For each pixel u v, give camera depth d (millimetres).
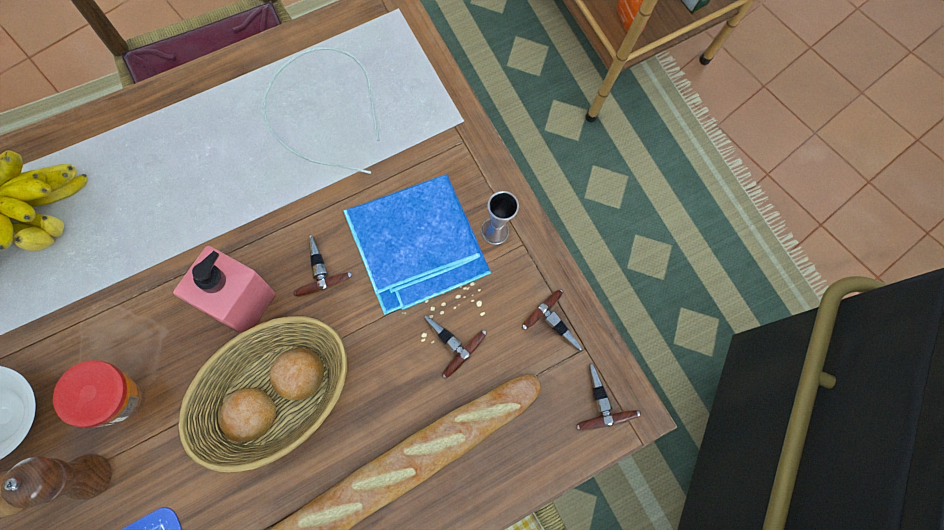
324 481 929
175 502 915
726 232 1856
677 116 1946
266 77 1089
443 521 922
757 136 1942
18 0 1949
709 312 1793
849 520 985
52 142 1044
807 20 2051
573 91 1954
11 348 960
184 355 966
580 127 1924
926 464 884
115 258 998
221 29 1413
